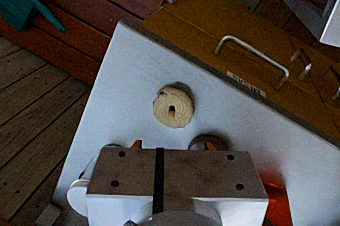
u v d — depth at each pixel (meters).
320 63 0.896
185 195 0.194
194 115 0.398
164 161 0.226
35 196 0.615
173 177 0.210
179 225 0.163
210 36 0.538
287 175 0.410
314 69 0.771
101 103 0.425
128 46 0.370
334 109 0.563
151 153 0.235
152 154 0.234
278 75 0.557
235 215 0.200
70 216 0.467
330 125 0.467
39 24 0.893
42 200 0.615
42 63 0.986
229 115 0.385
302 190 0.417
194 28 0.530
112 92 0.411
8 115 0.747
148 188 0.198
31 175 0.647
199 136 0.406
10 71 0.879
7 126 0.719
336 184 0.399
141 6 0.792
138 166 0.219
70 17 0.857
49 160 0.701
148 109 0.411
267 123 0.378
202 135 0.405
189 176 0.212
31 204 0.597
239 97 0.369
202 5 0.726
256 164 0.414
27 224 0.562
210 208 0.190
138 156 0.230
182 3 0.641
